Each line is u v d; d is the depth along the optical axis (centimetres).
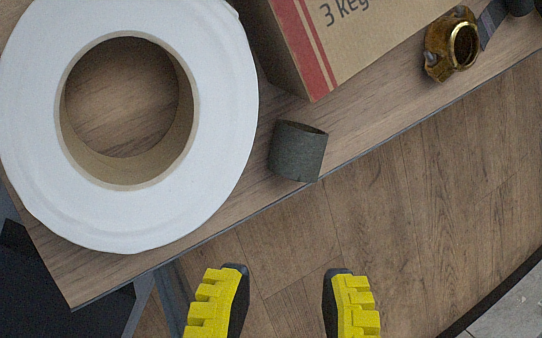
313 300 124.1
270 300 118.6
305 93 27.0
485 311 150.8
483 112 131.0
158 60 29.8
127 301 76.2
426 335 148.4
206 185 27.5
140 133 30.6
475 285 152.0
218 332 17.2
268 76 32.2
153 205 26.6
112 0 22.8
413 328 144.3
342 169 116.3
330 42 26.3
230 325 17.8
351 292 19.4
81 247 30.9
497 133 136.0
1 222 73.7
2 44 25.5
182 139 27.5
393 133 38.5
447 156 129.4
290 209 113.5
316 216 117.0
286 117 34.4
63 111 26.4
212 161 27.3
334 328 17.6
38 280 69.0
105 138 29.7
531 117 141.5
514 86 134.2
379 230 126.4
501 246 152.3
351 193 119.3
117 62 28.8
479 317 149.8
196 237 34.1
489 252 150.1
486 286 155.2
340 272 20.6
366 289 19.7
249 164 34.2
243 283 20.2
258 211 35.5
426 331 147.7
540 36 43.3
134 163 29.3
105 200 25.4
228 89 26.5
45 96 22.7
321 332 128.6
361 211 122.1
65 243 30.4
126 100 29.6
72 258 30.8
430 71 36.4
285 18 24.9
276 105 33.8
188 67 25.3
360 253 126.0
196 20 24.8
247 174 34.4
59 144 23.7
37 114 22.8
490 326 138.7
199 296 19.2
